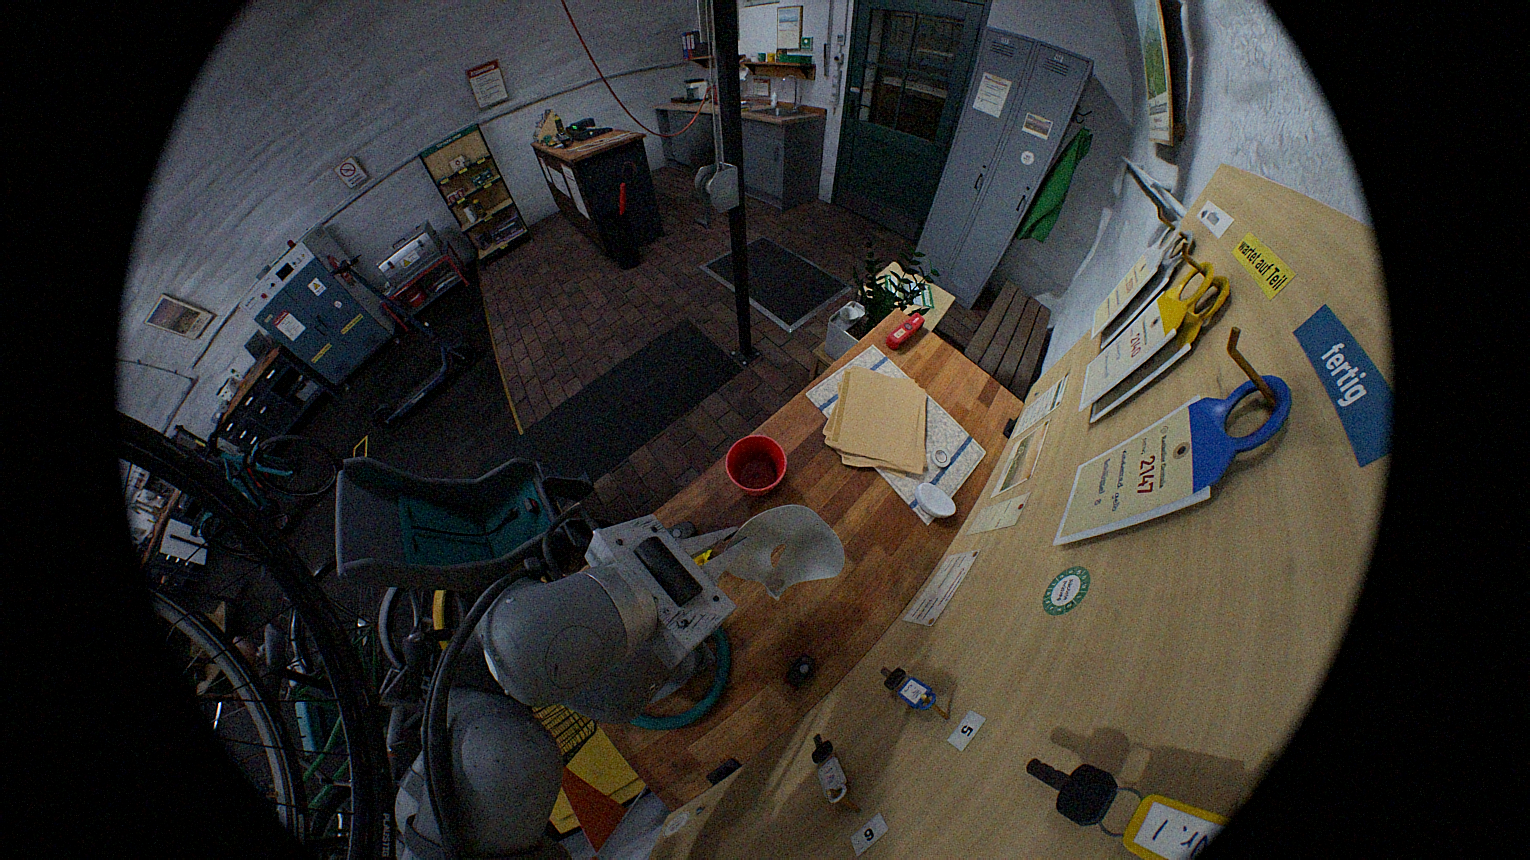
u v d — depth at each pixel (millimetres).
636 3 1785
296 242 1076
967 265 1890
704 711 367
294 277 1021
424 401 1732
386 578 406
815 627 461
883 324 847
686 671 369
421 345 2083
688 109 2707
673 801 278
